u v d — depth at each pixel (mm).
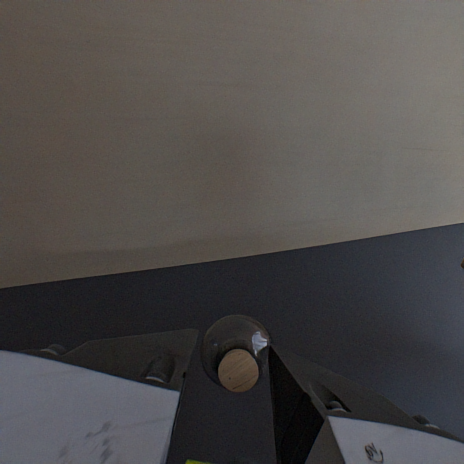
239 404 273
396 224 720
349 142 488
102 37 281
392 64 404
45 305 348
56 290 372
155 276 422
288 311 389
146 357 68
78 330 324
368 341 351
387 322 381
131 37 289
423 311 402
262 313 382
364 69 397
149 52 304
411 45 393
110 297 376
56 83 295
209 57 329
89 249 471
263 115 407
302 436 61
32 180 359
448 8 376
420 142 540
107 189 409
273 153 459
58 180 372
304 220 592
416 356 334
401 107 466
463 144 586
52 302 354
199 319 364
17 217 387
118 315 352
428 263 511
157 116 361
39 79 288
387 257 516
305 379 78
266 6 307
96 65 296
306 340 349
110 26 277
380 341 352
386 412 63
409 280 463
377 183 585
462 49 425
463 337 365
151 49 303
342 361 324
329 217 611
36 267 458
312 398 64
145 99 340
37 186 367
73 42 276
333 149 488
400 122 489
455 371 320
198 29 303
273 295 413
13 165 338
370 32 362
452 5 375
